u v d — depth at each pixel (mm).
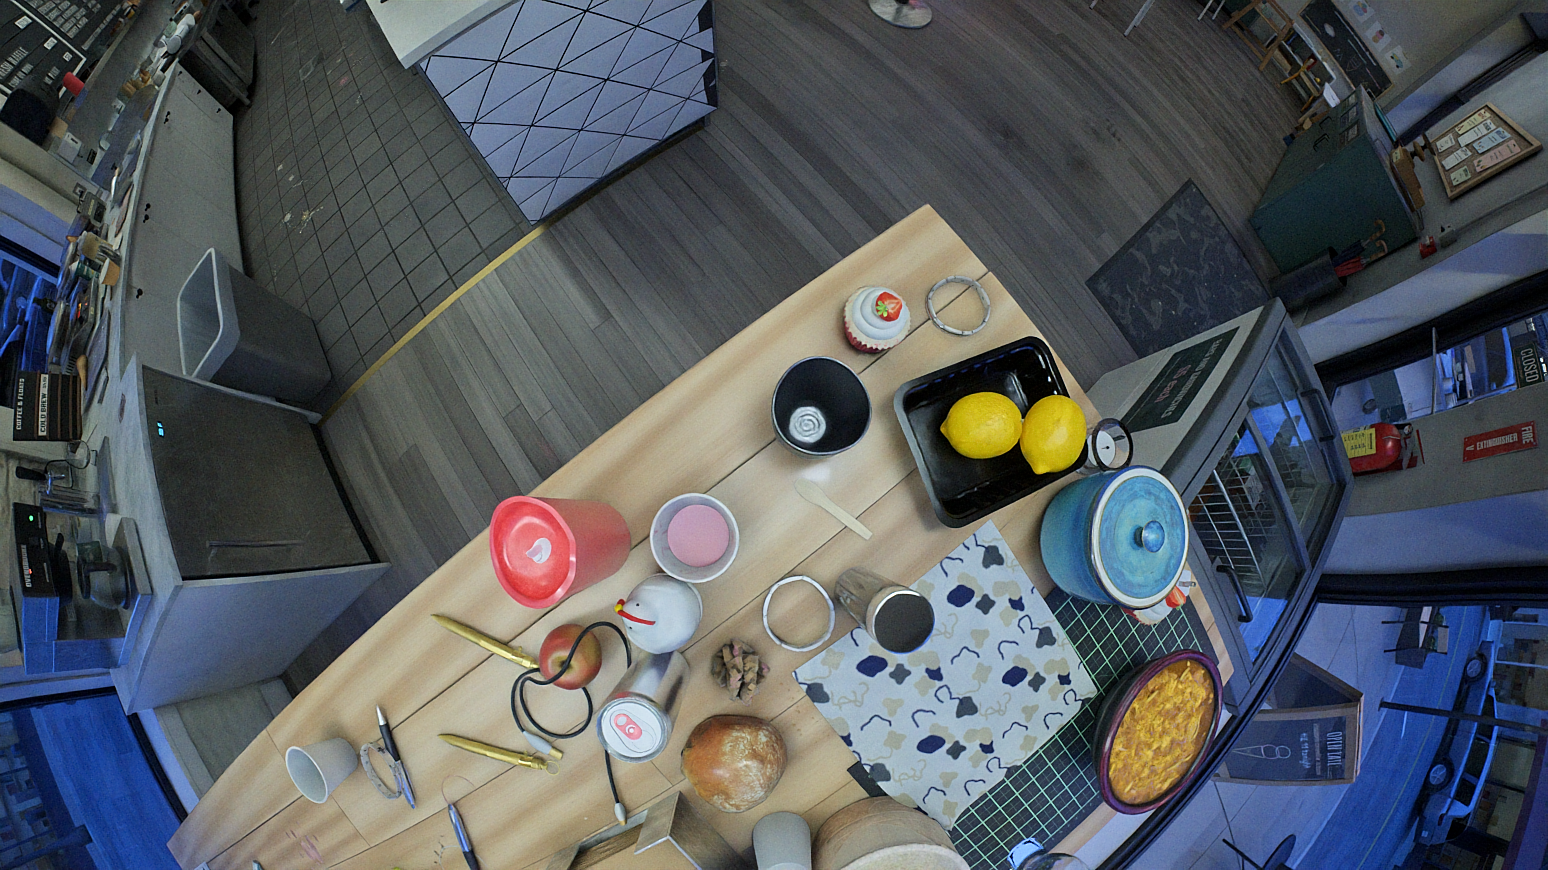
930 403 511
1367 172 847
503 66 990
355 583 1359
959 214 1707
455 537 1510
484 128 1121
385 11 790
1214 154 1846
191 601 669
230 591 795
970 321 527
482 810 438
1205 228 1755
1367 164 820
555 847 435
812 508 495
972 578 486
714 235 1672
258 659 1148
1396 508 549
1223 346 889
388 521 1511
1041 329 1648
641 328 1620
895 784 446
